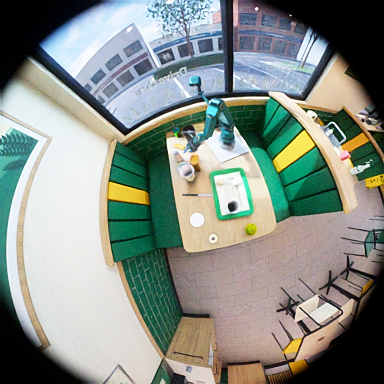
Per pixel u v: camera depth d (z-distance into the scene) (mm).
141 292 643
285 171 628
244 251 1097
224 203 623
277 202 725
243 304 833
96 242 489
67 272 207
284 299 583
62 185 318
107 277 441
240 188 609
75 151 405
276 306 591
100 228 537
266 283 831
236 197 606
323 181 254
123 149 860
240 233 555
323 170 240
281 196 721
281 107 376
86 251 387
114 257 521
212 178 674
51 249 177
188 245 636
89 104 346
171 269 1326
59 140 263
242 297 886
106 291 367
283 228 962
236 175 632
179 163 783
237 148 655
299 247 772
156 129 838
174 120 775
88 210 498
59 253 212
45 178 205
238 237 553
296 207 546
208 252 1244
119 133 754
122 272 577
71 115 297
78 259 310
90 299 235
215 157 706
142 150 1086
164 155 1207
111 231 580
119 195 738
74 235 344
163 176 1143
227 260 1139
